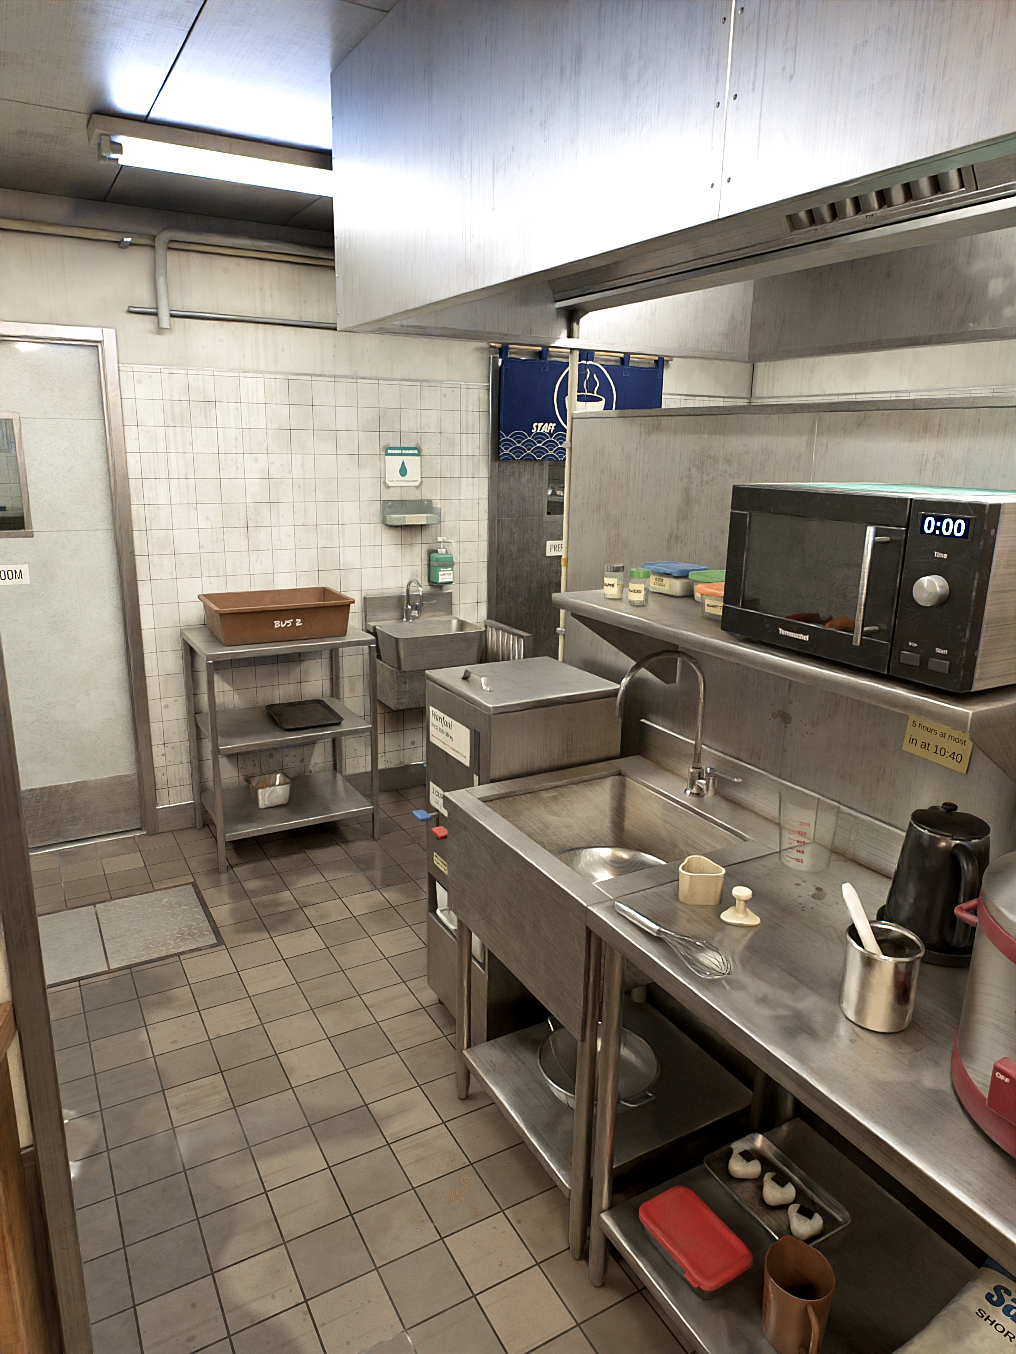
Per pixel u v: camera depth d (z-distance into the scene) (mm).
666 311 2628
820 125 909
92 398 3372
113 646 3615
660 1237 1619
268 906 3237
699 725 2076
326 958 2919
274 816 3623
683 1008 2365
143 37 1874
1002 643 1207
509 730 2179
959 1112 1117
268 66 2009
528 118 1364
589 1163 1796
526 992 2408
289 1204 1978
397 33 1718
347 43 1885
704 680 2046
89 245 3203
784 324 2680
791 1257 1537
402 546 4070
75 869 3488
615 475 2368
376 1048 2491
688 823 2067
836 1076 1177
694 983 1375
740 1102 2088
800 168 936
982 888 1103
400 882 3430
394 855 3653
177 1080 2353
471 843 2015
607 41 1183
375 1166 2086
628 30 1145
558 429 4263
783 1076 1209
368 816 4028
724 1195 1779
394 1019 2617
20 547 3369
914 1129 1088
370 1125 2211
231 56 1959
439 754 2435
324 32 1836
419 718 4324
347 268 2077
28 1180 957
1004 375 3664
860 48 860
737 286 2734
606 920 1553
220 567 3691
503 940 1928
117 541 3505
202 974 2820
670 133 1099
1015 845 1512
